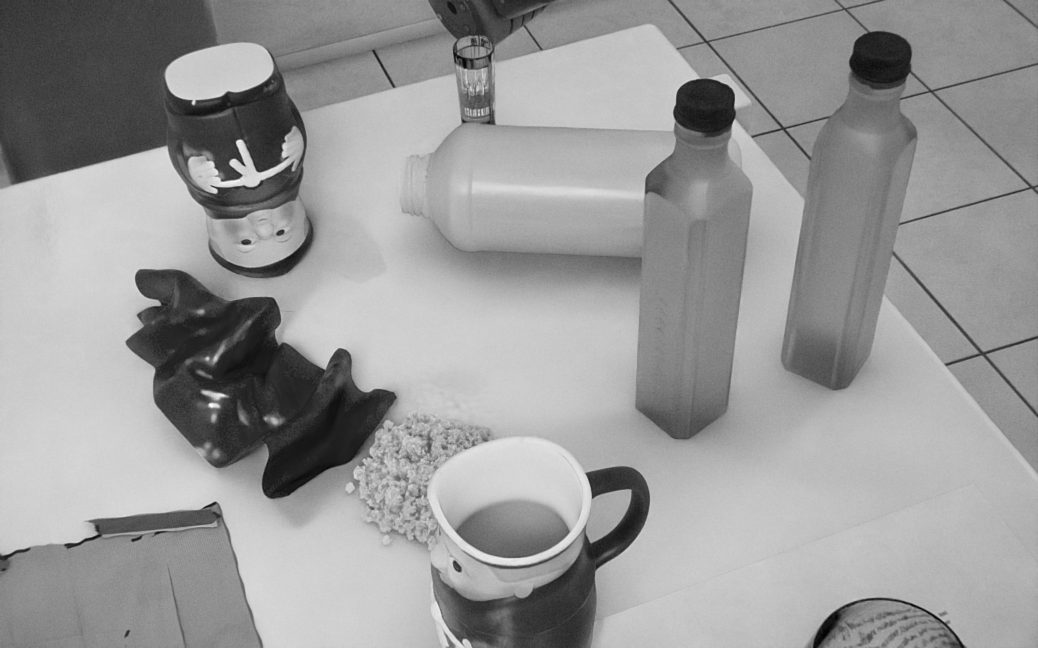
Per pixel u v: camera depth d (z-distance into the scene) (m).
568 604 0.628
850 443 0.797
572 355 0.855
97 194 0.984
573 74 1.068
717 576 0.736
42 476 0.801
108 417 0.832
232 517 0.775
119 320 0.891
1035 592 0.722
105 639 0.719
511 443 0.637
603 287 0.897
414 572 0.745
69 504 0.786
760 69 2.535
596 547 0.669
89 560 0.756
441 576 0.635
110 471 0.802
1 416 0.836
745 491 0.776
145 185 0.989
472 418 0.821
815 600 0.723
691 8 2.688
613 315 0.879
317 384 0.838
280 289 0.907
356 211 0.960
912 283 2.121
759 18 2.655
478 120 0.989
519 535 0.700
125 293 0.909
